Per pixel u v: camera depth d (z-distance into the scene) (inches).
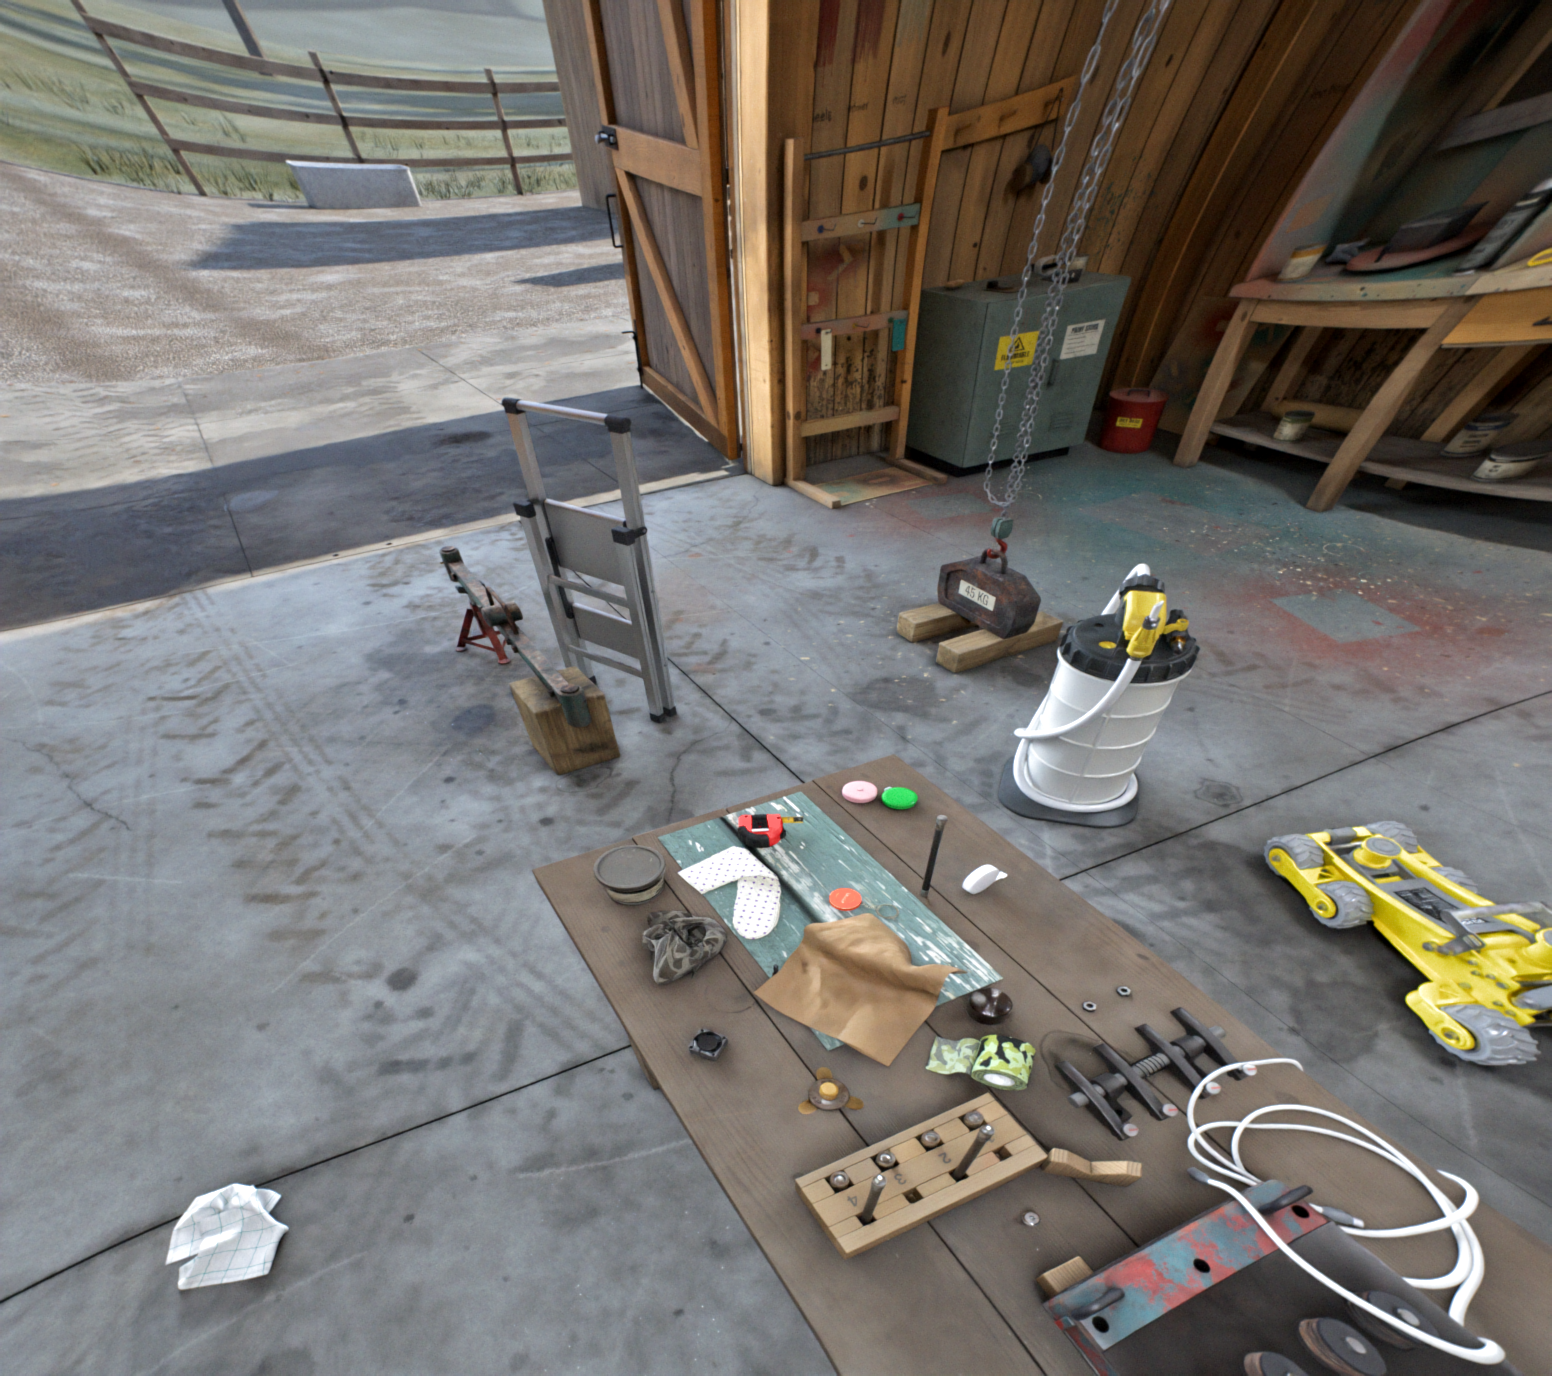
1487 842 84.66
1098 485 158.20
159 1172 64.99
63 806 100.24
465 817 95.19
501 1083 69.71
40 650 130.13
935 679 111.69
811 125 123.36
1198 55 150.39
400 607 134.33
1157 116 152.59
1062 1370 28.89
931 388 156.77
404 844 92.28
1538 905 67.72
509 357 256.01
